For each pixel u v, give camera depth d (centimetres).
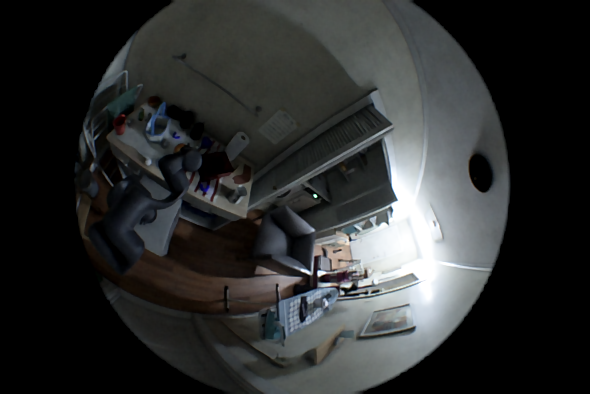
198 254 105.7
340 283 295.0
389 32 24.7
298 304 77.5
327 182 266.8
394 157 115.7
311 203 237.2
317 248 289.1
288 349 38.2
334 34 37.9
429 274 86.4
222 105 73.5
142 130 40.7
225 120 83.5
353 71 57.1
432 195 119.8
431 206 129.4
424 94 52.7
